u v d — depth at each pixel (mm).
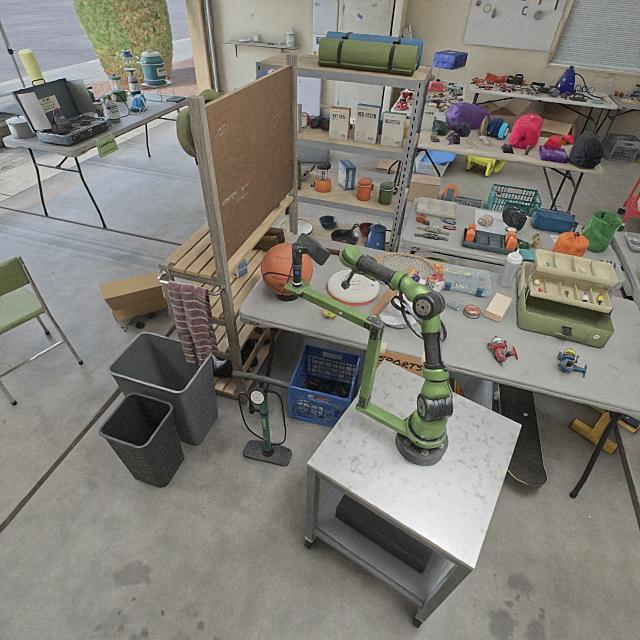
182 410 1872
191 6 5935
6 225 3711
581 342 1726
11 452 2049
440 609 1618
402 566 1534
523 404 2279
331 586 1666
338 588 1662
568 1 5075
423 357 1644
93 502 1881
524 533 1850
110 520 1825
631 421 2269
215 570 1693
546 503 1958
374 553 1565
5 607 1563
